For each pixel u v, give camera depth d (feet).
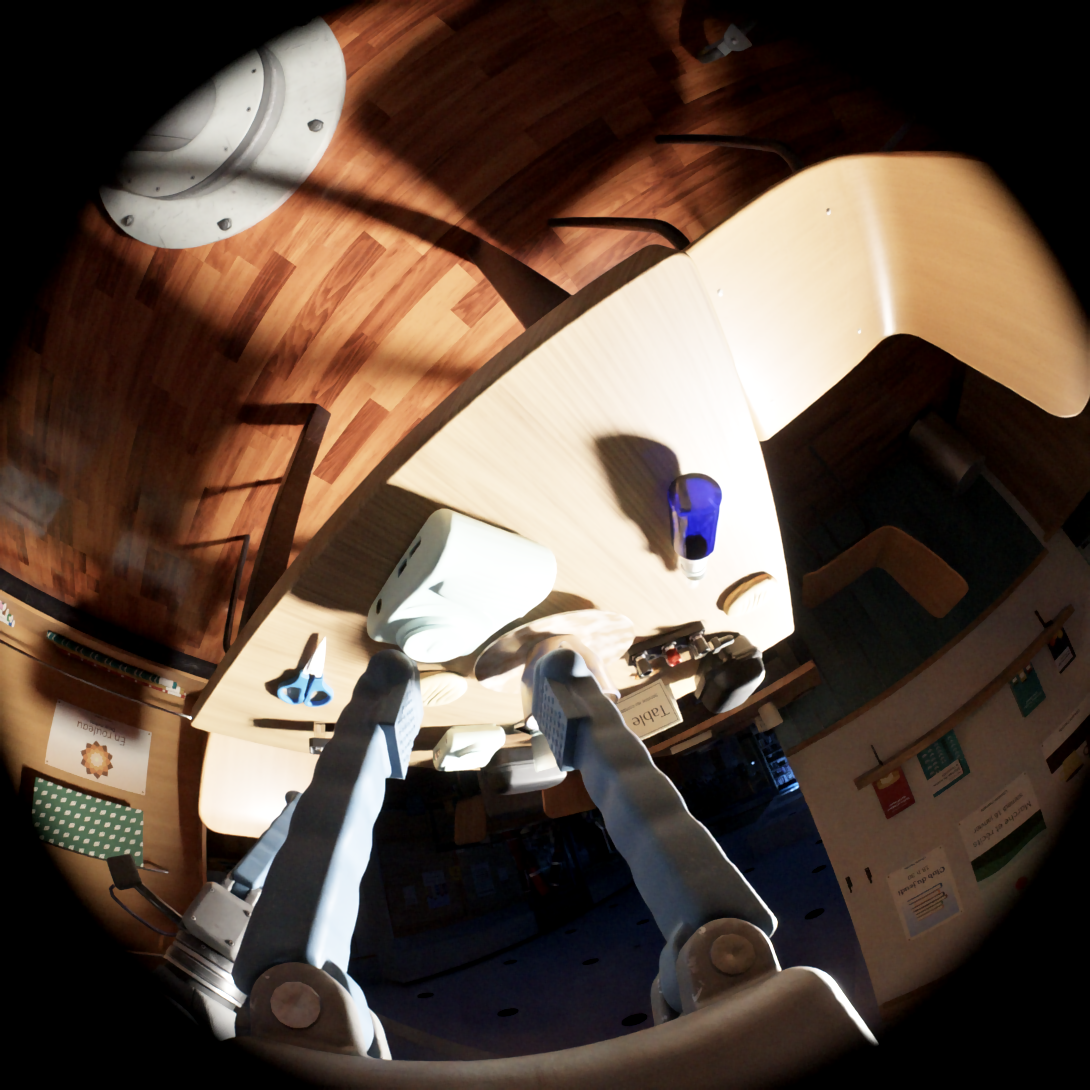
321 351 2.318
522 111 1.431
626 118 1.540
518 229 2.077
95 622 3.078
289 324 2.081
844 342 1.649
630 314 0.498
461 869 16.718
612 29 0.976
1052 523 2.902
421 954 11.529
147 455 2.231
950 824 2.918
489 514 0.726
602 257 2.348
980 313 0.941
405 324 2.387
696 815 36.290
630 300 0.481
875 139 1.446
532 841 20.738
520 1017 6.925
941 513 4.638
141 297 1.393
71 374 1.384
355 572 0.740
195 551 3.130
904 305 1.371
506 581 0.683
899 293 1.329
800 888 10.546
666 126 1.595
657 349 0.551
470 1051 4.573
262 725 1.180
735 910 0.180
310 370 2.389
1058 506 2.658
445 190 1.755
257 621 0.784
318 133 1.131
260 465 2.787
